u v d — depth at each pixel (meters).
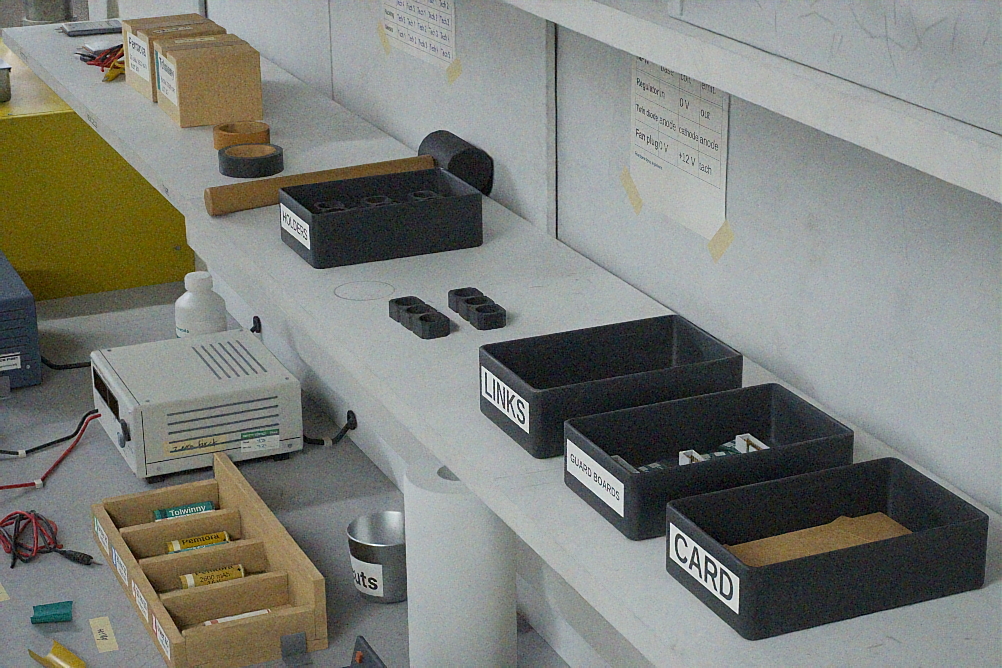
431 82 2.099
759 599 1.108
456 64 2.024
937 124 0.816
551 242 1.824
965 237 1.280
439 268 1.757
